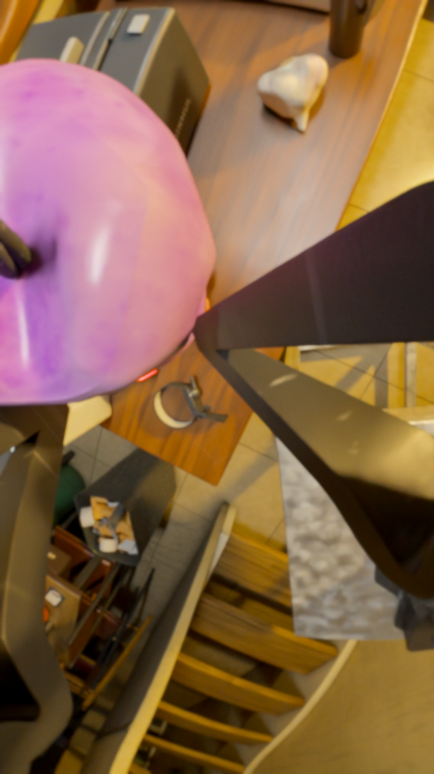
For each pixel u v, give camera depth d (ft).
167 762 5.997
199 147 0.977
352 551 1.294
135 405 1.354
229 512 4.865
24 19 0.651
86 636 3.686
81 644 3.559
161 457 1.395
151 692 2.166
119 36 0.596
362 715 2.561
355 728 2.431
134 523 3.675
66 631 3.831
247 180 0.967
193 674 4.010
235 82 0.881
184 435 1.322
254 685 3.839
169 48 0.631
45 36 0.637
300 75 0.700
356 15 0.558
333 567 1.349
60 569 3.551
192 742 5.965
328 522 1.286
